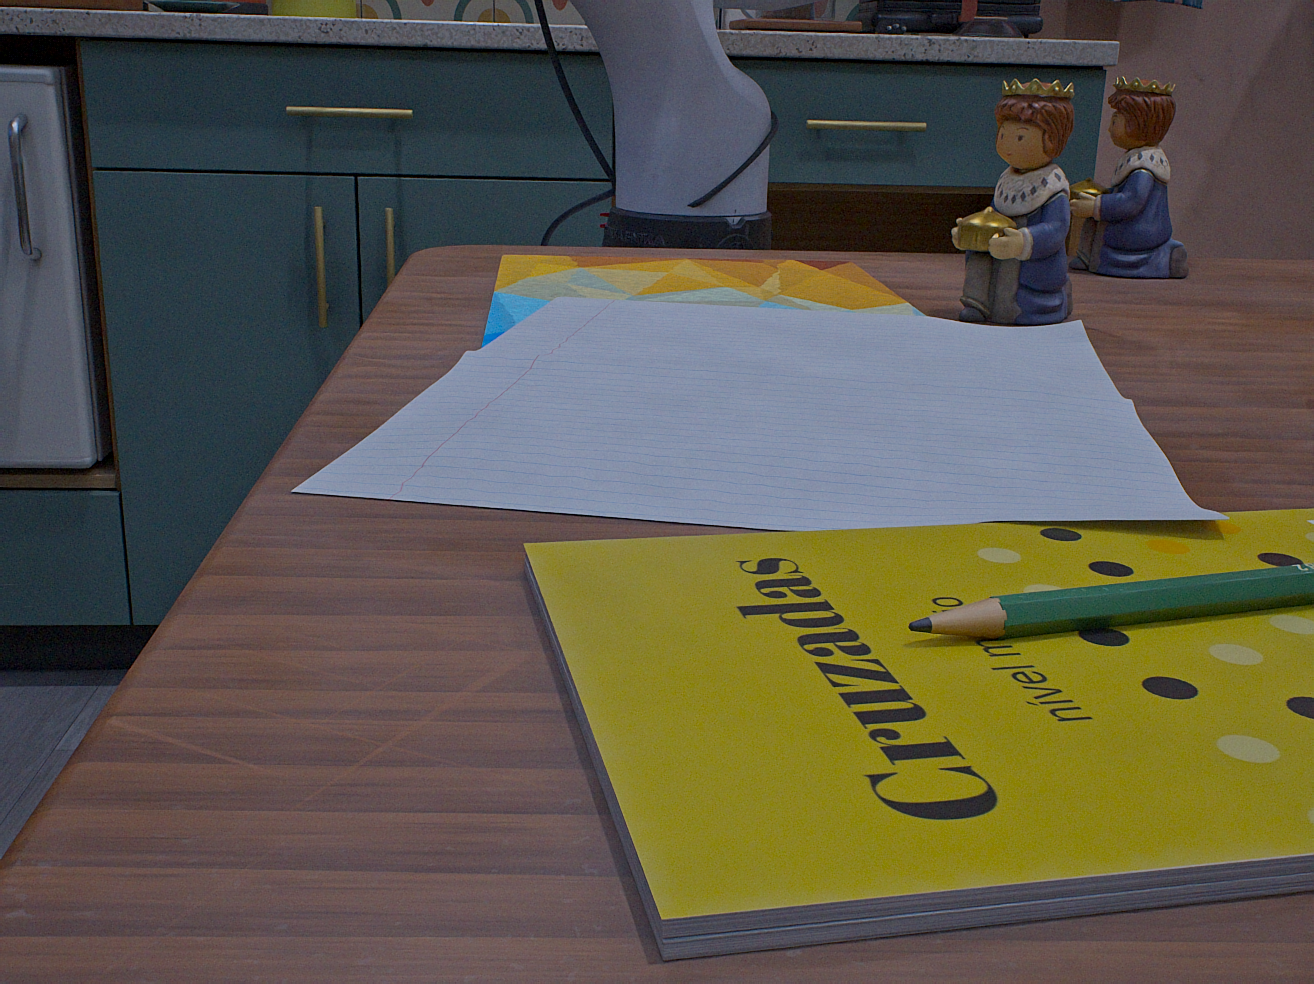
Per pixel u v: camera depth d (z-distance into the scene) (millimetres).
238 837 194
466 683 242
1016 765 207
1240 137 2286
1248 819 194
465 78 1731
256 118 1727
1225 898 186
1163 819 193
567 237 1797
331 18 1685
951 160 1803
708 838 185
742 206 991
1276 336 577
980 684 234
